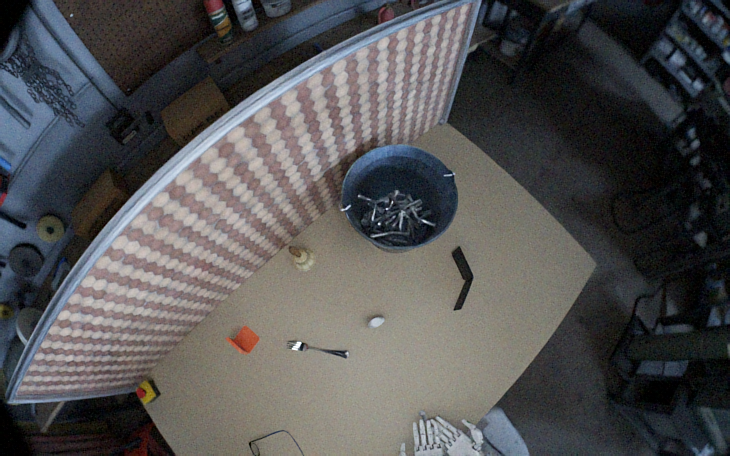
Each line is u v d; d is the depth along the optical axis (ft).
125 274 1.481
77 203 2.625
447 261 3.109
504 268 3.078
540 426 4.554
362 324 2.877
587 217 6.196
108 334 1.619
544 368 5.008
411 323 2.882
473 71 7.851
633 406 3.514
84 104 1.981
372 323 2.463
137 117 2.761
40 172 1.851
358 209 2.990
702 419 2.078
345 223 3.256
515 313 2.901
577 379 4.865
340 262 3.102
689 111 8.377
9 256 1.708
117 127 2.446
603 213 6.242
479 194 3.393
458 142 3.657
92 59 1.726
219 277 2.535
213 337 2.778
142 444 2.548
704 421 2.031
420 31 1.975
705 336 2.465
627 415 3.846
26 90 1.175
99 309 1.406
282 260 3.103
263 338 2.802
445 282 3.030
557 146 6.926
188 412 2.438
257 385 2.619
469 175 3.483
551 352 5.121
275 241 2.912
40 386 1.023
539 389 4.854
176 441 2.277
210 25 2.602
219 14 2.300
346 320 2.889
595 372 4.884
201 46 2.752
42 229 2.148
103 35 1.617
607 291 5.534
